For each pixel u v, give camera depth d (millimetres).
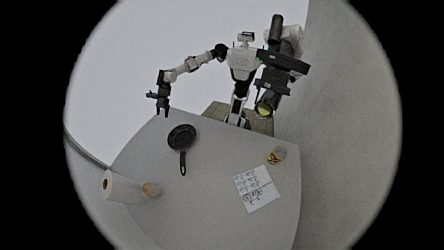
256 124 1707
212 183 354
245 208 283
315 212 224
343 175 183
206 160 431
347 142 215
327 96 401
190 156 436
